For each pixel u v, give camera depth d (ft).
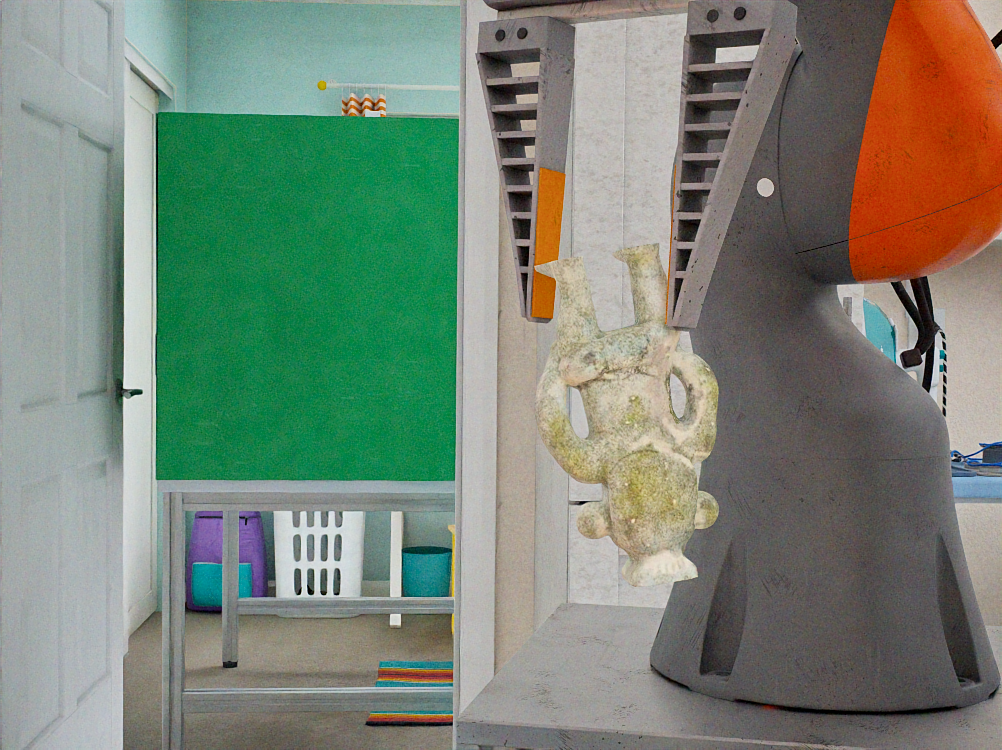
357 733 12.473
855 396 2.982
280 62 18.316
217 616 17.497
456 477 8.500
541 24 1.699
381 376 10.977
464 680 8.356
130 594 16.271
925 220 2.912
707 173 3.111
